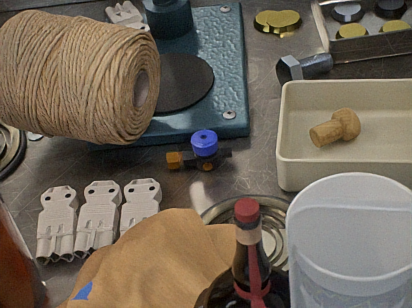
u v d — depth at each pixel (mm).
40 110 600
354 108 640
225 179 617
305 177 576
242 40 725
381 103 631
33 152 681
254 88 694
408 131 618
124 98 582
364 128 629
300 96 640
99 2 846
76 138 623
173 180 627
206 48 724
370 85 618
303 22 755
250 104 679
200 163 621
